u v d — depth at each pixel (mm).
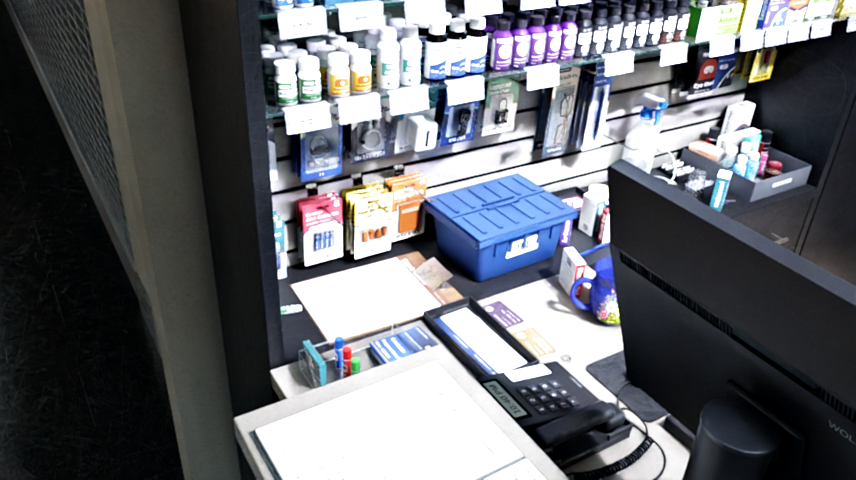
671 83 2078
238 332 1553
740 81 2237
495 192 1744
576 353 1462
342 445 948
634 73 1981
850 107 2034
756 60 2103
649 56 1980
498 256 1645
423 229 1786
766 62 2119
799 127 2149
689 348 894
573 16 1415
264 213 1226
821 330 704
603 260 1538
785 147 2203
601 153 2063
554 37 1408
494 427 985
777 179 2070
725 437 781
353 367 1313
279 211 1608
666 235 845
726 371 849
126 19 1292
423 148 1588
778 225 2137
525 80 1812
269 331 1348
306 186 1620
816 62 2059
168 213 1503
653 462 1231
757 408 819
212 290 1643
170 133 1427
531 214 1668
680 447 1262
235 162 1251
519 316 1557
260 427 980
